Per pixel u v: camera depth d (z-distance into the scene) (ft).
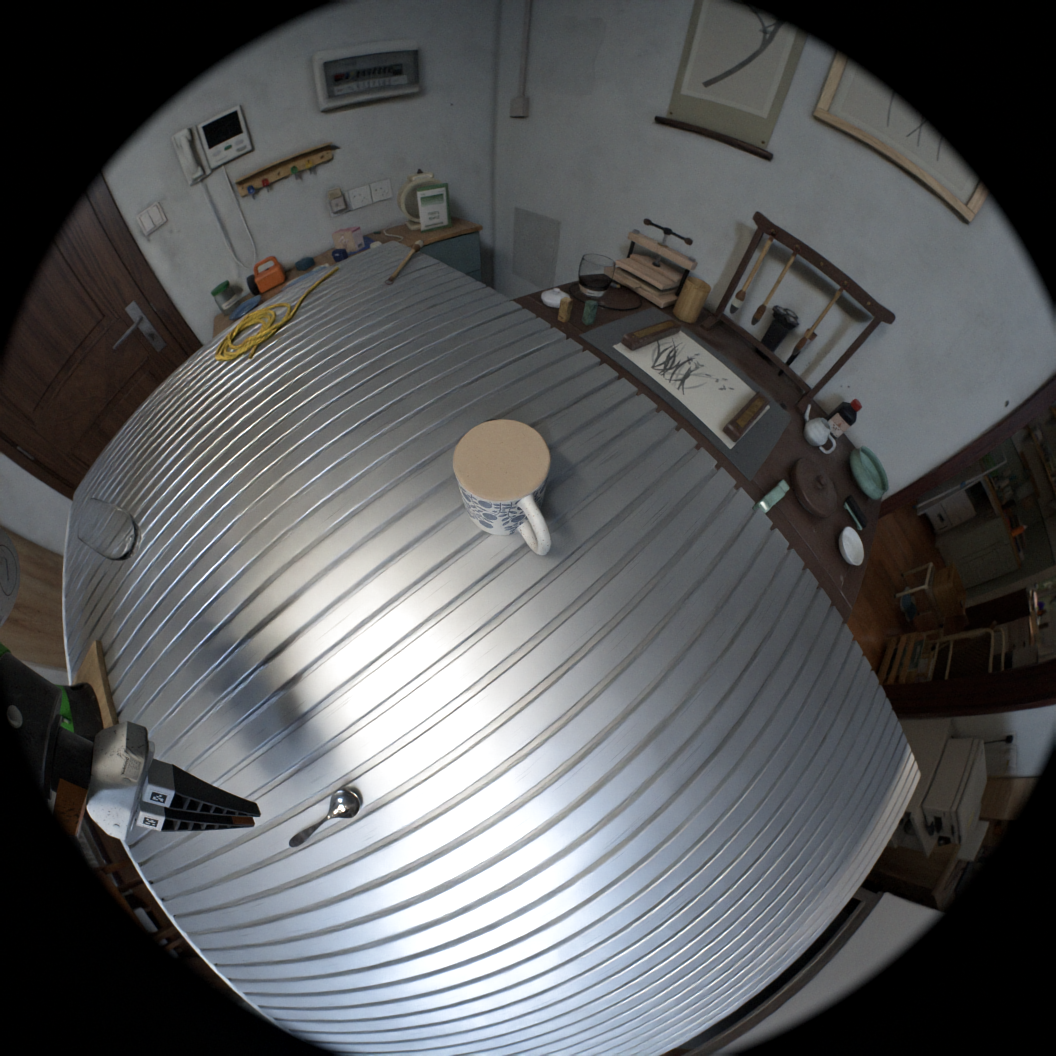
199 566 0.940
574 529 1.137
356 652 0.917
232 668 0.817
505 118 1.937
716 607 1.101
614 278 2.457
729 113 0.810
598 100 1.288
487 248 4.048
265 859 0.533
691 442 1.339
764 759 0.836
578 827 0.749
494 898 0.612
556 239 3.192
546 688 0.940
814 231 1.184
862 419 1.831
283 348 1.468
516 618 1.008
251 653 0.854
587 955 0.485
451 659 0.978
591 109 1.418
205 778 0.597
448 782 0.787
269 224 1.739
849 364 1.677
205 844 0.440
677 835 0.730
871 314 1.132
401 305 1.627
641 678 0.956
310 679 0.859
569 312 2.045
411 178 2.056
